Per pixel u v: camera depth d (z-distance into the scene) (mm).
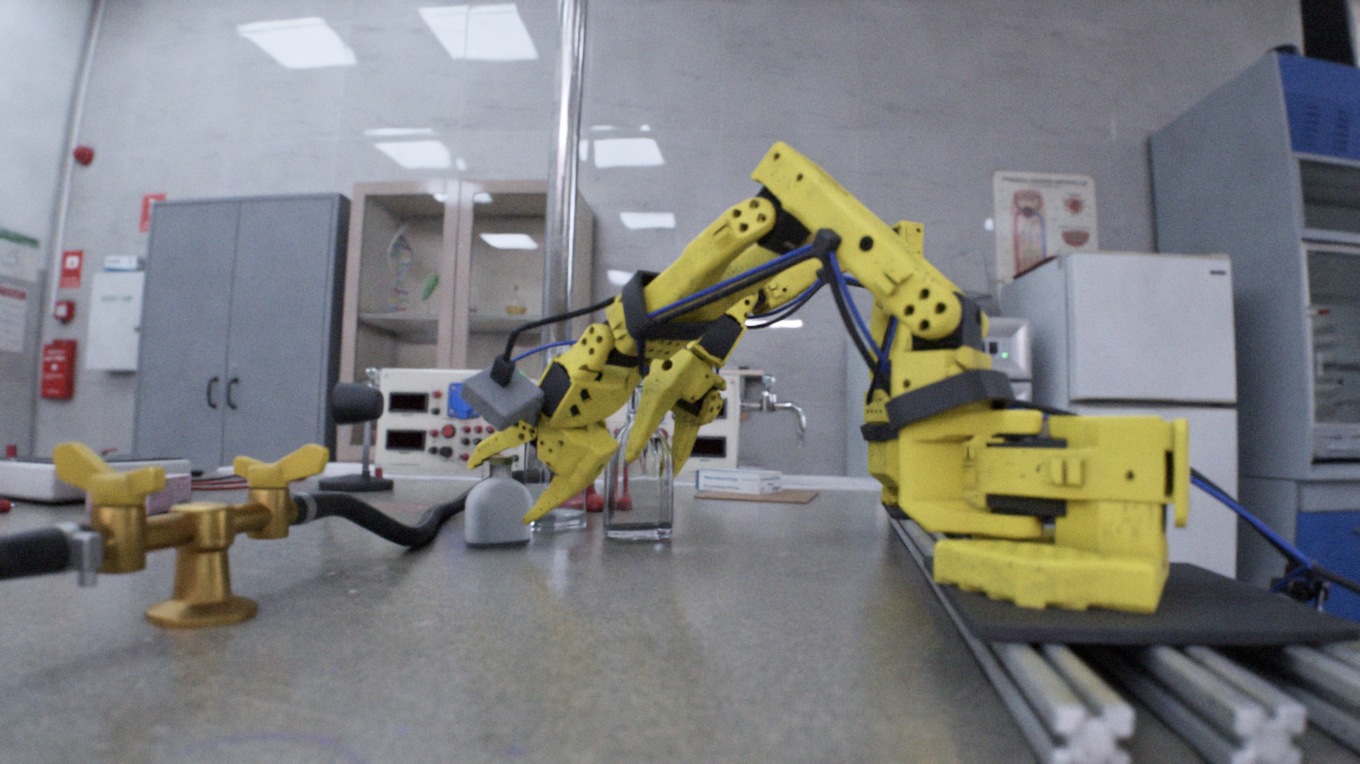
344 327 2623
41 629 245
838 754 187
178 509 283
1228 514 2148
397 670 243
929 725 206
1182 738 187
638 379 483
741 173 3027
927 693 233
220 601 290
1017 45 3014
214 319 2649
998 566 260
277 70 3154
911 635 305
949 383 299
